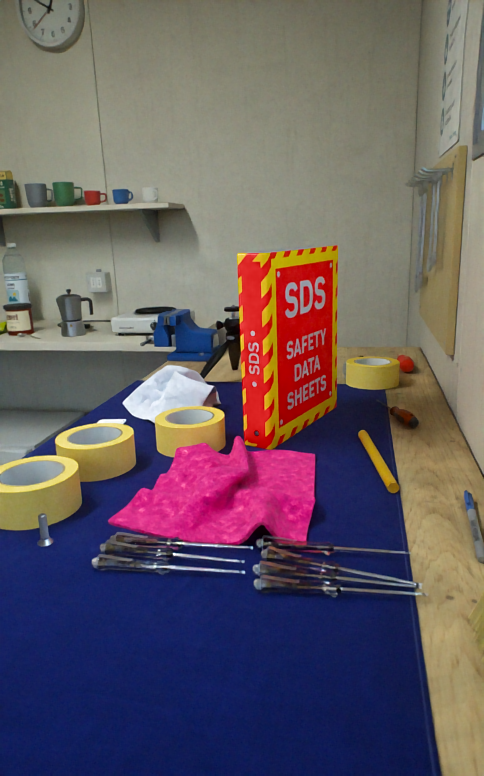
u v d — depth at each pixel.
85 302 2.421
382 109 2.006
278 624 0.515
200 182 2.196
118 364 2.465
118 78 2.158
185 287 2.315
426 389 1.225
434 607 0.532
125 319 1.982
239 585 0.573
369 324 2.204
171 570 0.603
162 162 2.205
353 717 0.416
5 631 0.521
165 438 0.901
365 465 0.845
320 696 0.435
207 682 0.453
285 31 2.004
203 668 0.467
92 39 2.141
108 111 2.197
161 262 2.308
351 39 1.970
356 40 1.968
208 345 1.601
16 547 0.661
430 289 1.349
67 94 2.212
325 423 1.032
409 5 1.912
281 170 2.125
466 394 0.959
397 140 2.021
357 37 1.965
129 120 2.190
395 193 2.067
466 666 0.461
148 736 0.407
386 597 0.547
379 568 0.593
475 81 0.939
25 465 0.773
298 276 0.926
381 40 1.953
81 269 2.386
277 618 0.523
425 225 1.489
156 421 0.921
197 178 2.194
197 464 0.846
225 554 0.628
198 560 0.618
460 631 0.500
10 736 0.413
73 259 2.382
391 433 0.975
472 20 0.987
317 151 2.083
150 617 0.531
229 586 0.572
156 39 2.096
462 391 0.996
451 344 1.082
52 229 2.366
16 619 0.536
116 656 0.484
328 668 0.462
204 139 2.152
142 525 0.688
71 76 2.192
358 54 1.977
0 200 2.259
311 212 2.141
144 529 0.679
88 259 2.368
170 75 2.118
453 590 0.556
